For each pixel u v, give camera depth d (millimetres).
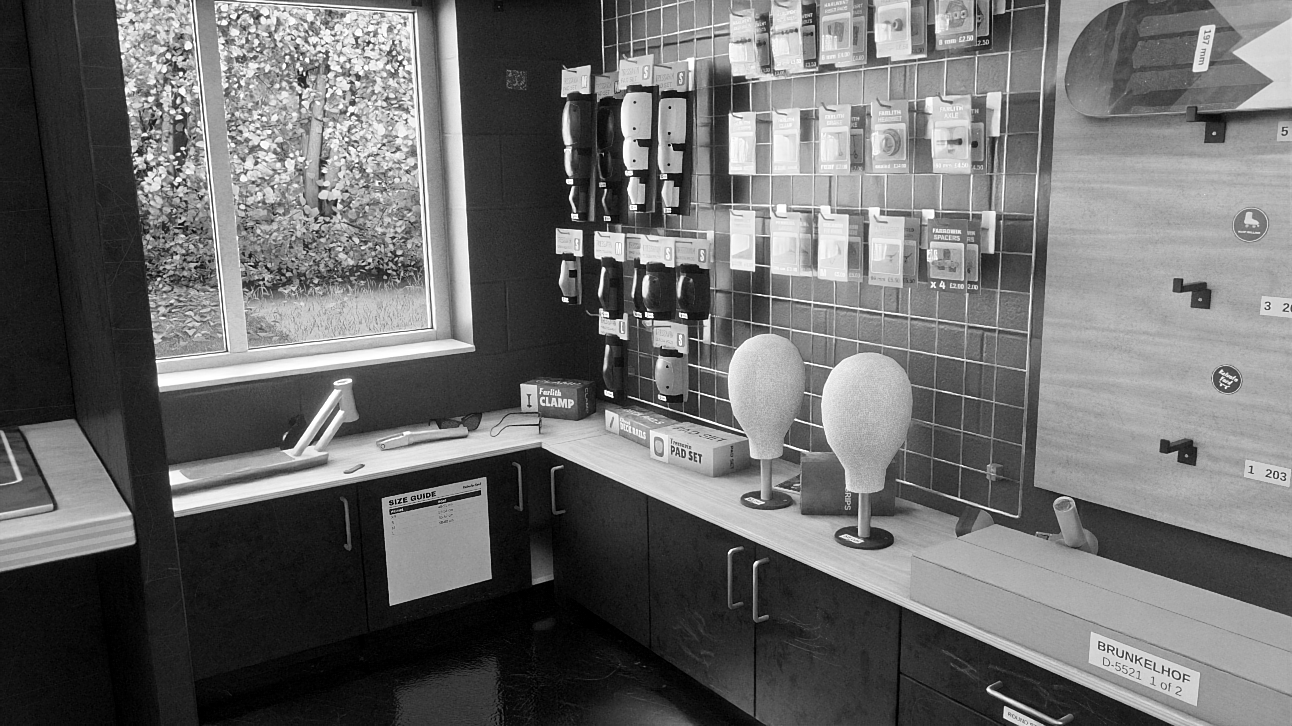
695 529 2335
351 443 2895
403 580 2725
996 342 2031
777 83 2494
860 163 2150
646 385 3143
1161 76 1641
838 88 2293
